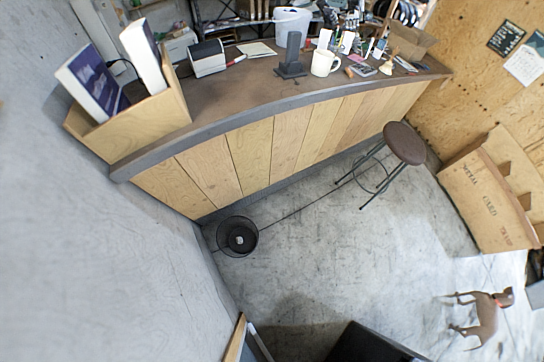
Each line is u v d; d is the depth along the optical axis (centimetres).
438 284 92.1
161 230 59.7
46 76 17.8
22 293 7.1
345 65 63.1
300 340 85.2
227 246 109.1
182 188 68.3
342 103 69.8
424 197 131.6
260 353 75.7
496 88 62.9
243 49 67.9
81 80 20.3
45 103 18.1
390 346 47.1
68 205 21.0
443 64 100.9
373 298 95.4
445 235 112.0
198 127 43.3
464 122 107.5
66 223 19.2
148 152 39.8
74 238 19.8
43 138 17.5
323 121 76.7
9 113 10.0
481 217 93.1
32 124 14.9
